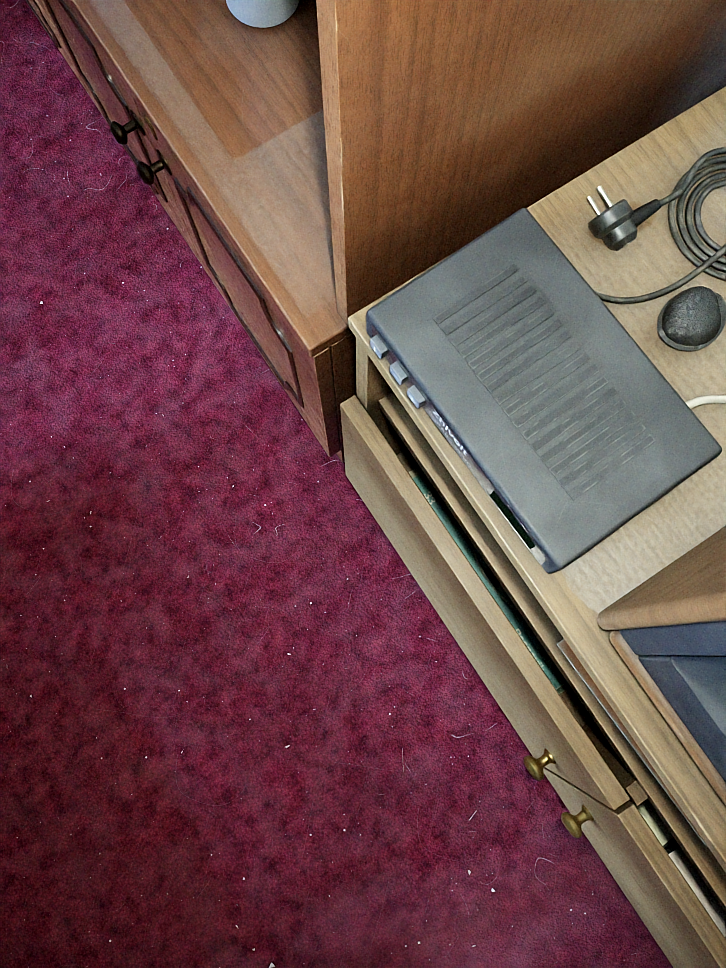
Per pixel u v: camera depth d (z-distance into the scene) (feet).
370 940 3.579
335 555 3.916
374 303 2.000
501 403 1.806
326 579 3.894
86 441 4.028
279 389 4.082
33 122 4.380
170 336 4.138
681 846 2.336
